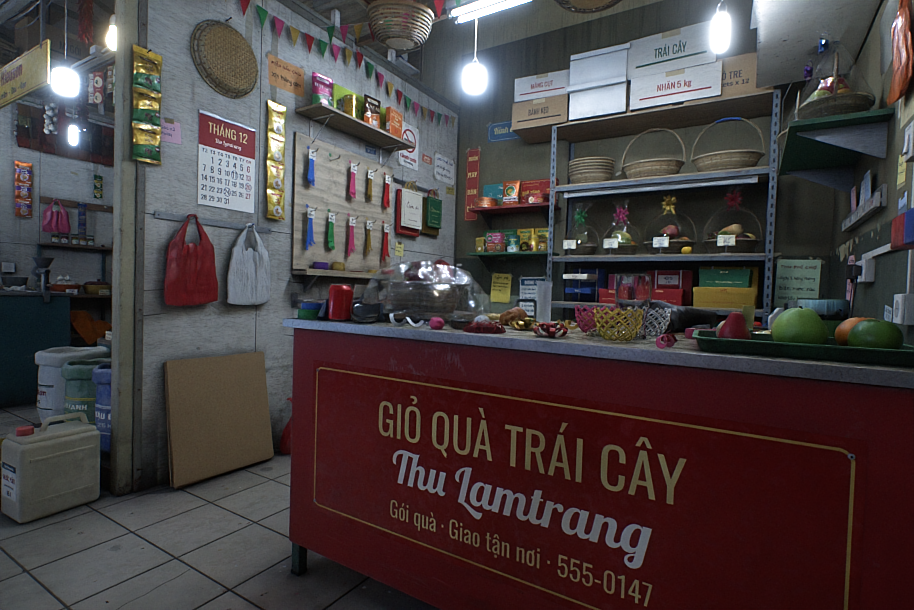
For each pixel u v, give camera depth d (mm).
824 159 2196
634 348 947
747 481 861
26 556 1580
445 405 1204
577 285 3580
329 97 2767
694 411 907
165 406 2177
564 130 3392
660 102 2965
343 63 3020
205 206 2299
